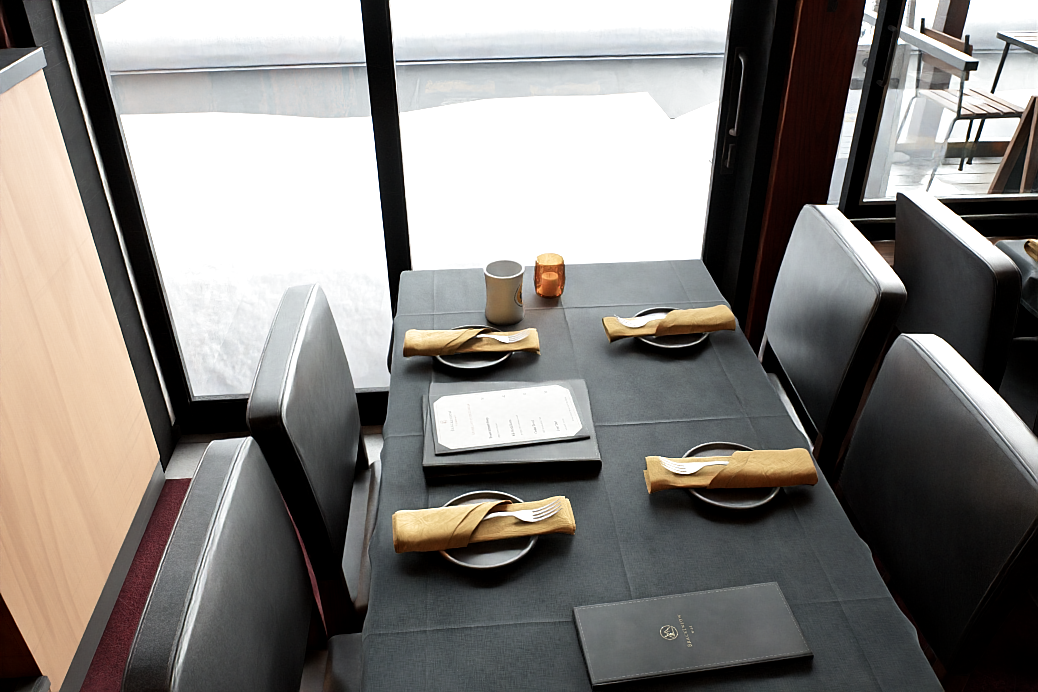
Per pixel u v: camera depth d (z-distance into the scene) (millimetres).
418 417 1546
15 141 1733
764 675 1076
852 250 1711
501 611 1168
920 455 1357
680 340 1742
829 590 1194
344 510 1516
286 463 1303
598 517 1323
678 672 1068
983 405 1260
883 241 2420
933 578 1303
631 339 1769
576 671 1085
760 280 2302
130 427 2265
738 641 1106
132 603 2120
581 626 1130
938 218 1849
